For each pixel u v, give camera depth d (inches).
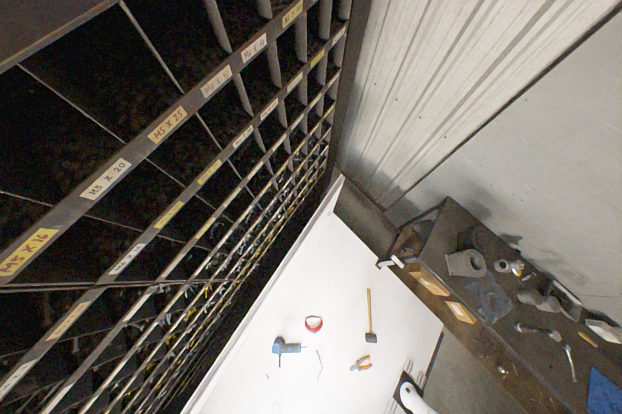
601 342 43.23
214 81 10.56
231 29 11.98
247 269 38.09
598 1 23.33
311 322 52.44
